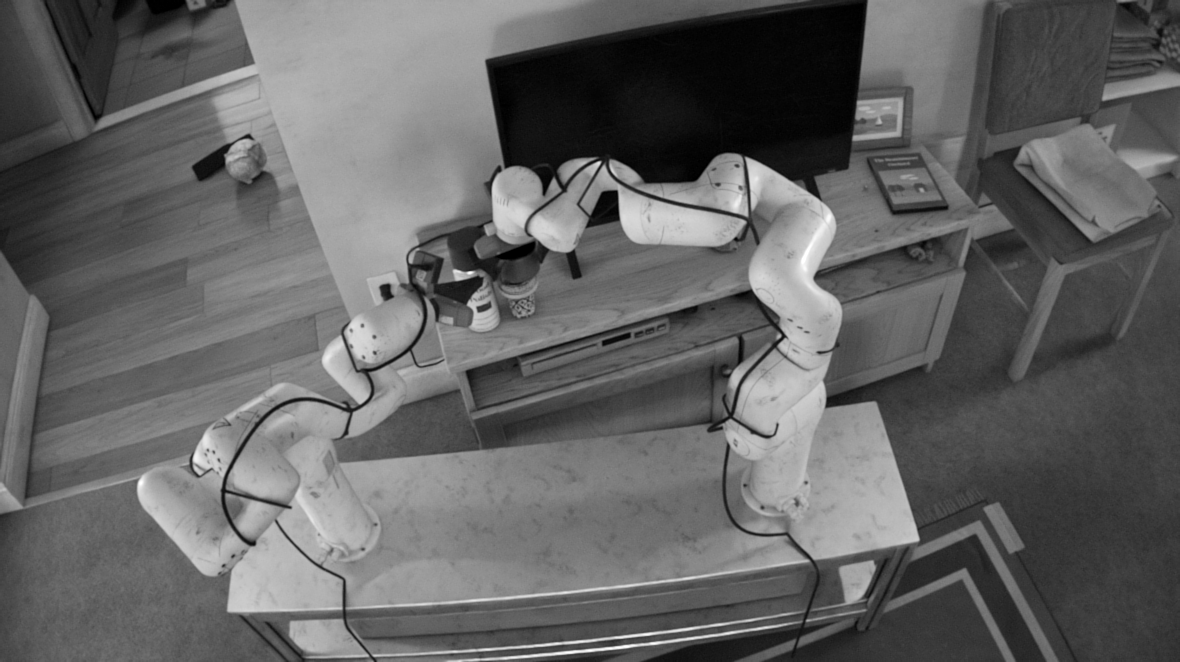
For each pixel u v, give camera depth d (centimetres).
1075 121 234.0
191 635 189.0
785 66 163.2
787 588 169.6
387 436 225.9
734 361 191.2
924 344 212.7
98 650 185.6
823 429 164.5
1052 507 194.5
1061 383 218.7
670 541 151.8
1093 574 180.8
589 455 165.1
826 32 159.5
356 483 164.2
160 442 228.9
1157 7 241.3
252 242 282.0
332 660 170.2
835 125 177.3
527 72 150.4
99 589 197.5
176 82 363.9
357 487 163.6
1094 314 233.5
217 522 105.9
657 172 174.7
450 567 151.3
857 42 162.9
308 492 136.6
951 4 190.5
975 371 224.4
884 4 185.8
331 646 171.2
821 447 161.9
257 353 248.6
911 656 174.3
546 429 189.6
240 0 143.1
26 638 187.0
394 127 173.7
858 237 181.1
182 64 375.1
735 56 158.8
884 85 203.6
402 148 178.0
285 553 154.6
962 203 186.1
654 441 166.0
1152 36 227.4
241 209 294.6
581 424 192.1
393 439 225.1
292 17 149.2
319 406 118.7
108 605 194.4
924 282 193.7
